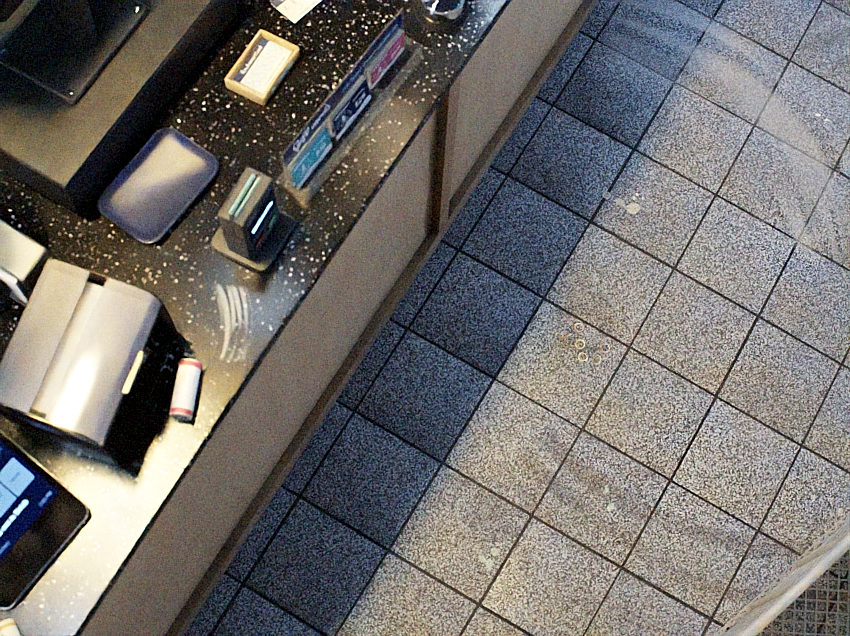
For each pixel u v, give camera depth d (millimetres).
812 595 2465
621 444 2561
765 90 2849
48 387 1622
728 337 2644
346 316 2361
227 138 1897
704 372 2617
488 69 2354
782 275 2695
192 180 1869
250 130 1903
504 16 2247
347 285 2242
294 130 1904
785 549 2496
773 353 2635
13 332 1785
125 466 1725
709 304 2668
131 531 1695
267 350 1791
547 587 2460
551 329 2640
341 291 2225
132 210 1850
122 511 1704
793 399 2602
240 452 2165
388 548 2480
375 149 1897
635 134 2799
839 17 2926
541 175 2758
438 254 2689
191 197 1856
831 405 2600
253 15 1972
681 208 2741
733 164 2784
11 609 1653
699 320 2655
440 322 2638
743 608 2448
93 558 1681
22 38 1818
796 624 2445
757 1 2931
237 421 2043
